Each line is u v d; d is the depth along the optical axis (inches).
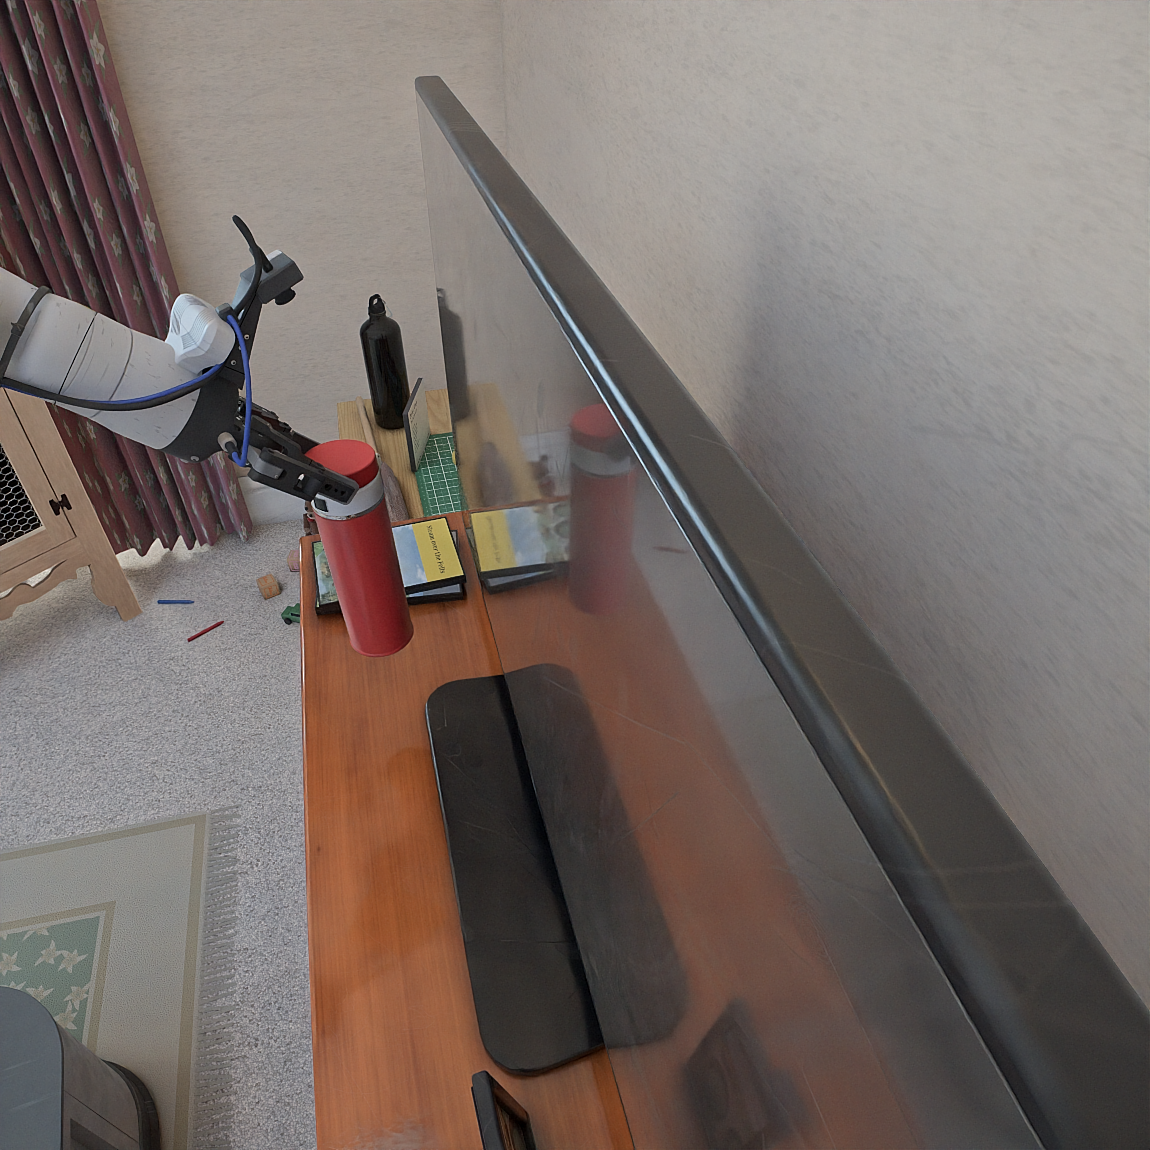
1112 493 15.27
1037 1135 4.52
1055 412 16.31
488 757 33.69
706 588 8.49
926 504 21.10
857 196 21.53
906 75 18.66
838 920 6.70
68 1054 34.91
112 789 58.44
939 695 21.93
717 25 27.28
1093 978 4.88
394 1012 26.43
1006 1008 4.79
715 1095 11.67
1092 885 17.36
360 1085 24.70
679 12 29.98
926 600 21.81
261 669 67.64
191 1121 42.11
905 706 6.58
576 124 45.83
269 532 81.81
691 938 11.51
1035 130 15.37
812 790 6.80
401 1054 25.43
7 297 20.02
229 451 22.72
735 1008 9.98
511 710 35.60
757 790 8.04
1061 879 18.30
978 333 18.08
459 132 21.95
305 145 62.39
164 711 64.11
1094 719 16.64
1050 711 17.88
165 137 59.35
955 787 5.98
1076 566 16.47
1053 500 16.79
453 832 31.01
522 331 16.27
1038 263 16.00
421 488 58.75
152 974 48.05
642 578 10.82
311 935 28.42
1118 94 13.44
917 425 20.88
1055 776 18.03
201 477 75.45
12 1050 33.96
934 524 20.91
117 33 54.32
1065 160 14.84
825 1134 7.71
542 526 17.97
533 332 15.18
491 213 17.49
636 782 13.25
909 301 20.26
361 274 70.07
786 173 24.84
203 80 57.67
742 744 8.23
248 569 77.43
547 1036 25.39
